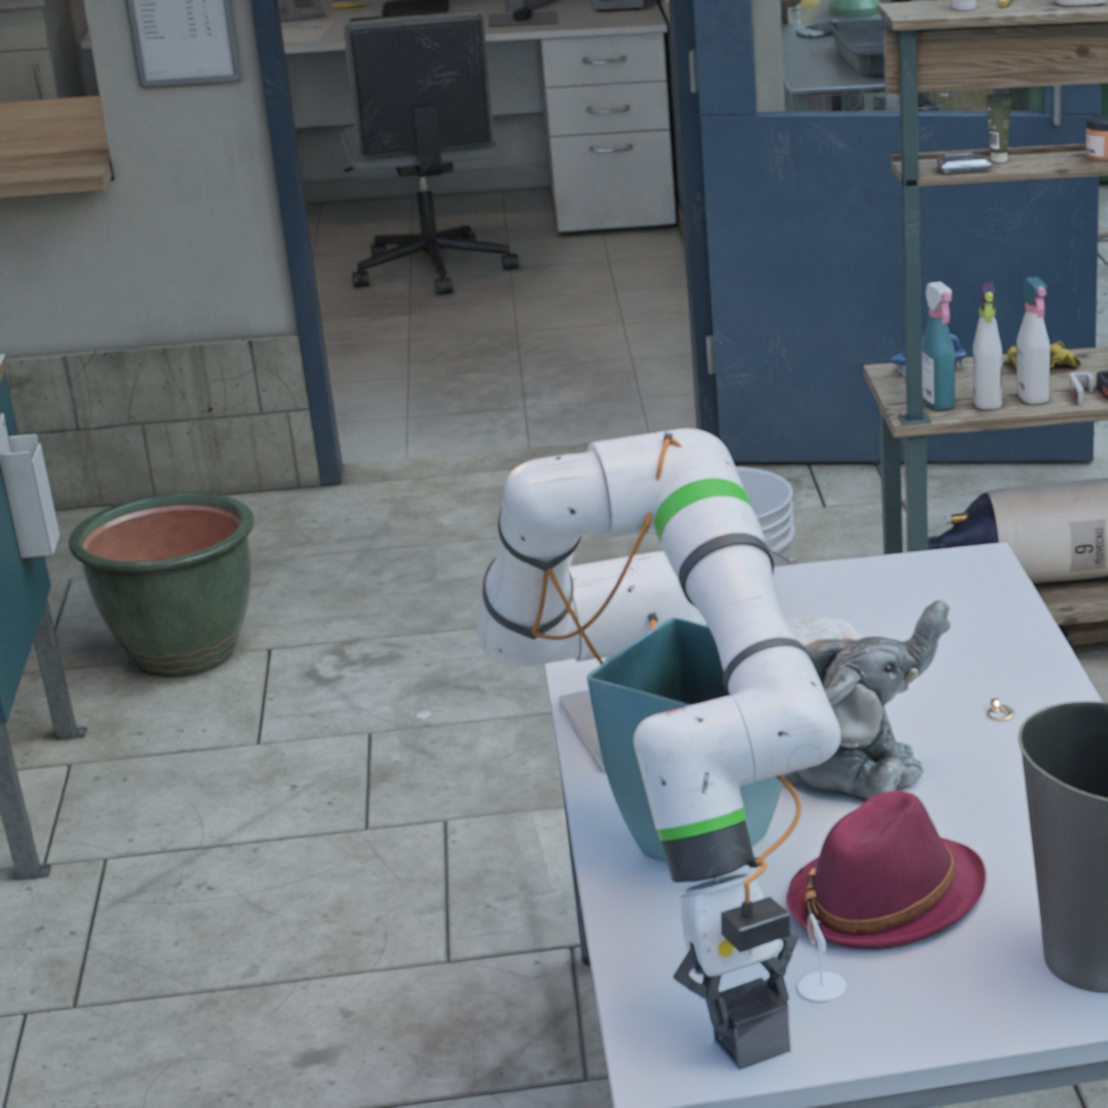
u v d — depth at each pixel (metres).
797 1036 2.691
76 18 7.728
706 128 5.624
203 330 5.689
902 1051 2.668
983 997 2.763
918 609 3.693
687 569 2.757
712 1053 2.660
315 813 4.498
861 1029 2.704
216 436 5.804
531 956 4.077
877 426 6.026
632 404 6.464
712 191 5.702
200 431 5.788
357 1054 3.817
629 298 7.285
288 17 7.608
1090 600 4.991
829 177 5.696
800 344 5.908
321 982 3.997
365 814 4.517
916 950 2.849
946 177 4.416
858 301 5.857
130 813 4.489
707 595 2.739
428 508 5.817
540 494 2.777
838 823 2.876
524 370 6.702
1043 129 5.654
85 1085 3.728
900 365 4.894
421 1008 3.935
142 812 4.493
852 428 6.027
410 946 4.101
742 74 5.562
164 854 4.359
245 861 4.342
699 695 3.070
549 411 6.413
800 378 5.954
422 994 3.971
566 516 2.796
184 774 4.626
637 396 6.520
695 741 2.573
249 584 5.024
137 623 4.861
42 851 4.361
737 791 2.615
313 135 8.120
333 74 7.872
